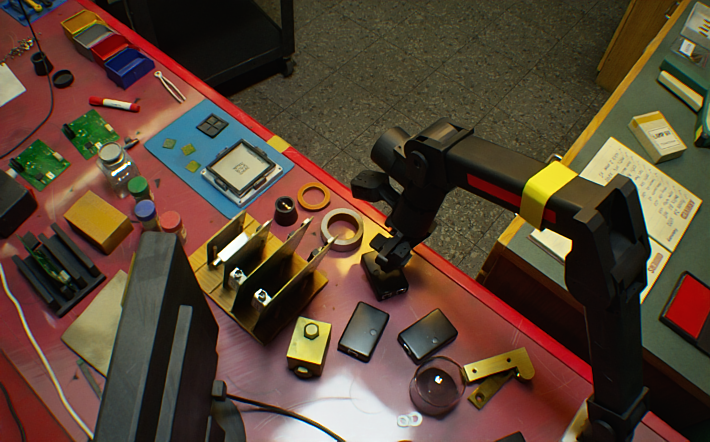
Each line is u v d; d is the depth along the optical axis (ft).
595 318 1.960
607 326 1.929
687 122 3.532
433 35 8.031
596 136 3.402
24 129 3.453
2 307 2.804
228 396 2.404
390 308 2.940
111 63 3.651
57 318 2.797
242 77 7.380
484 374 2.699
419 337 2.784
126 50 3.697
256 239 2.711
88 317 2.772
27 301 2.833
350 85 7.392
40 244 3.019
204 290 2.895
